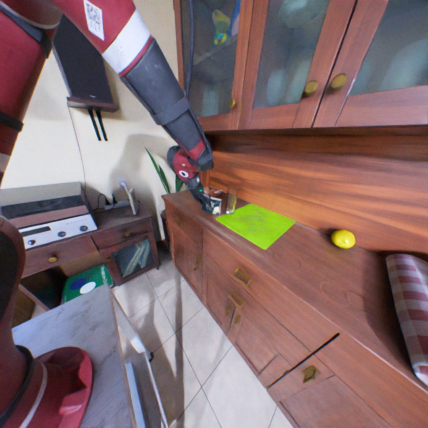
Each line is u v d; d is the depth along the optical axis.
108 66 0.868
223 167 1.034
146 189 1.346
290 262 0.478
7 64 0.209
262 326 0.555
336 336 0.338
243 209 0.837
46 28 0.223
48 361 0.280
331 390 0.403
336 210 0.599
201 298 1.034
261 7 0.395
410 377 0.247
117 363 0.294
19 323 0.897
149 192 1.379
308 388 0.472
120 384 0.269
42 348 0.308
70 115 0.842
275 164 0.737
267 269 0.446
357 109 0.320
